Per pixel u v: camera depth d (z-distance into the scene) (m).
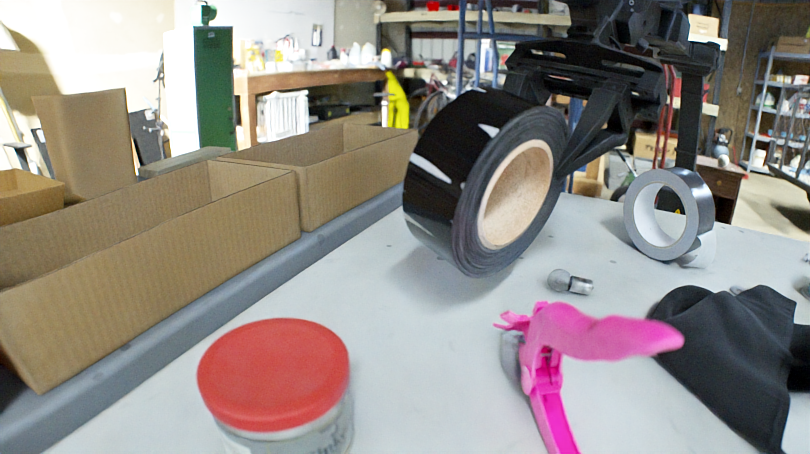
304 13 4.403
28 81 2.052
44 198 0.433
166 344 0.311
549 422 0.230
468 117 0.253
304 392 0.188
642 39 0.331
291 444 0.181
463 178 0.241
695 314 0.297
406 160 0.732
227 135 2.254
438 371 0.292
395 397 0.266
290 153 0.685
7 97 1.985
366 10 5.590
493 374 0.289
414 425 0.244
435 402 0.263
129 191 0.414
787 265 0.461
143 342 0.293
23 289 0.206
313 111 4.106
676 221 0.604
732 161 5.395
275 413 0.172
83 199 0.510
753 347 0.271
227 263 0.389
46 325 0.221
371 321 0.346
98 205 0.377
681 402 0.252
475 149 0.240
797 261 0.474
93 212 0.373
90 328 0.252
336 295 0.382
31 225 0.313
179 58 1.924
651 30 0.359
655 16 0.355
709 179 2.075
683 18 0.357
